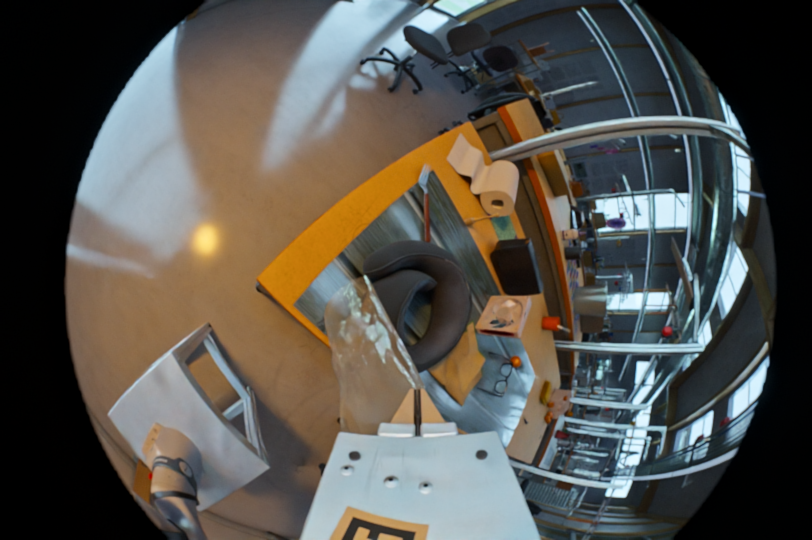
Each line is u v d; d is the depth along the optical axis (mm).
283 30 594
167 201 467
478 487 65
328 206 1088
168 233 497
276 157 857
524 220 1068
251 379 780
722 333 1769
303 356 982
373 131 1270
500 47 1322
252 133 735
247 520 474
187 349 337
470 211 660
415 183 499
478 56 1614
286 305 305
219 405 635
